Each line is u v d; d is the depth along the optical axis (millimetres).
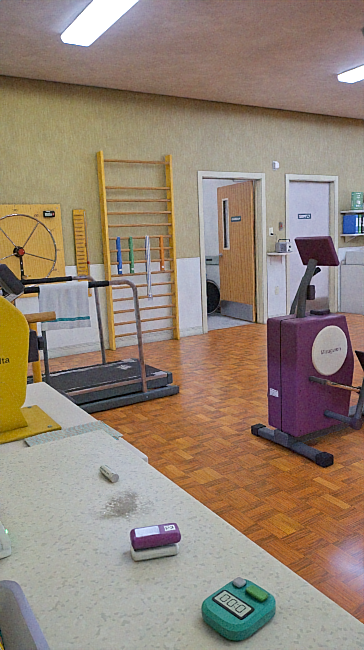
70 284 3706
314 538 2201
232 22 4206
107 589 593
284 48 4849
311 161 7645
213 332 7012
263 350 5798
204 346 6143
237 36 4507
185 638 515
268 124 7142
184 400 4140
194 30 4336
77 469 909
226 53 4916
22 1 3687
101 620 545
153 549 645
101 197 5885
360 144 8152
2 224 5408
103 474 885
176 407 3977
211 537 686
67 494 820
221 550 657
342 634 512
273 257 7461
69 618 550
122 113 5997
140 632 526
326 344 3003
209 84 5895
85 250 5924
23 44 4481
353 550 2107
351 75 5570
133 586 596
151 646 507
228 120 6785
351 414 3327
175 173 6459
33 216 5567
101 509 770
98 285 3823
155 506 772
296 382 2928
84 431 1488
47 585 604
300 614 541
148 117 6177
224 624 510
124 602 570
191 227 6676
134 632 526
